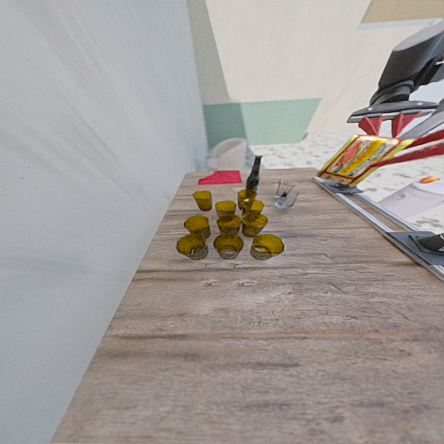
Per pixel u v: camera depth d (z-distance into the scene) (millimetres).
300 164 2751
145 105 729
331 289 291
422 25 3425
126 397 193
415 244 343
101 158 443
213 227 457
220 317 261
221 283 311
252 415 177
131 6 654
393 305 264
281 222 461
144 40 757
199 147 2496
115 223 484
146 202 685
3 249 238
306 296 283
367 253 354
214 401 187
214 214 512
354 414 175
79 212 366
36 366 270
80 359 348
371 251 358
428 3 3600
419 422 168
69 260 336
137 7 706
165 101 1009
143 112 705
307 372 203
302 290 292
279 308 268
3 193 241
